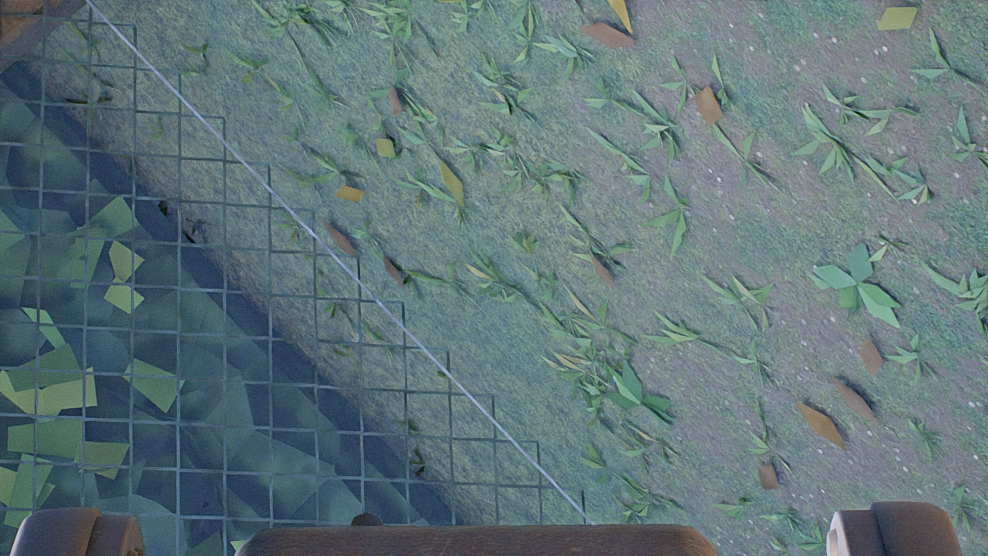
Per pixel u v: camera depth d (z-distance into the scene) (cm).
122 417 311.3
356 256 290.6
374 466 322.9
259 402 321.1
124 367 317.5
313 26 274.3
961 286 225.7
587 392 284.6
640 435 282.7
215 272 329.3
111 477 308.0
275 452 319.7
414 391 288.0
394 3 259.8
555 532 17.7
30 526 24.5
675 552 17.5
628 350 272.6
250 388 321.3
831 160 227.1
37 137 323.3
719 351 259.9
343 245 300.7
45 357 308.0
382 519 321.0
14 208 319.6
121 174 329.8
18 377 306.1
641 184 250.1
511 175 265.4
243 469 317.8
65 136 326.0
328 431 283.6
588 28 238.3
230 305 325.8
